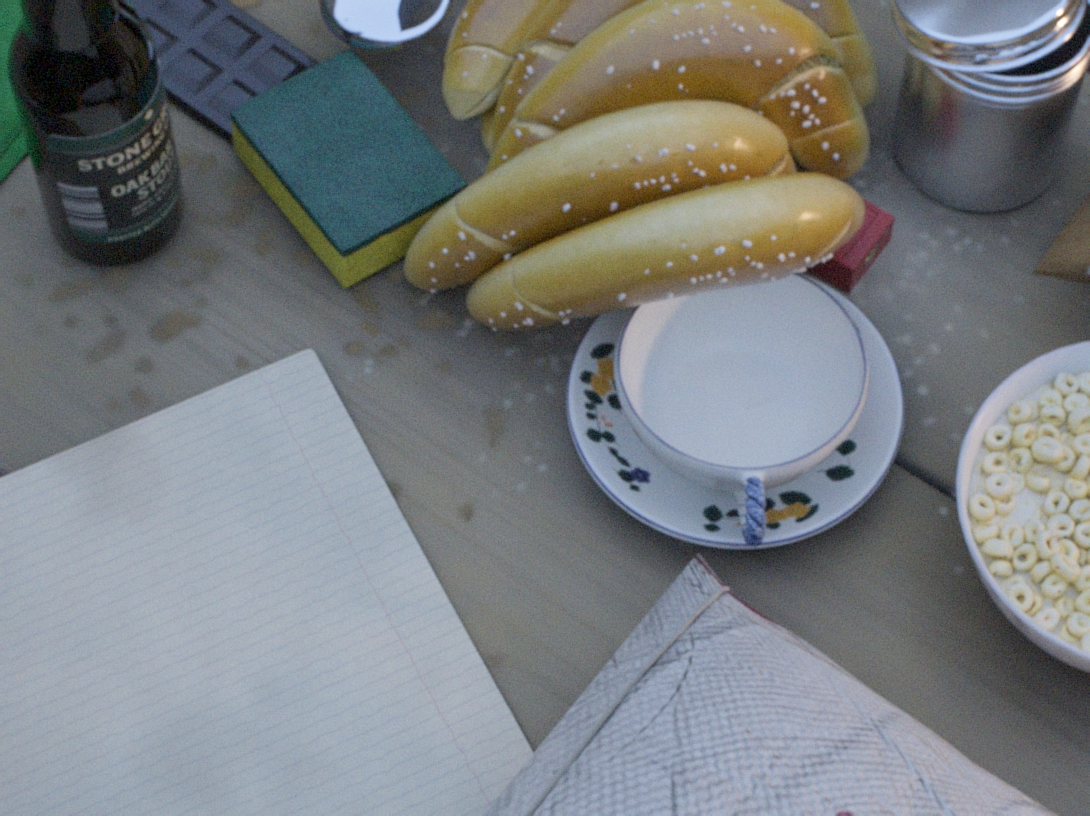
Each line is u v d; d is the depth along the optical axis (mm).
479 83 1182
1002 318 1171
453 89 1185
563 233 1109
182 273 1190
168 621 1108
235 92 1223
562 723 1024
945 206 1199
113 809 1071
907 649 1098
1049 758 1075
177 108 1232
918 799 933
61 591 1116
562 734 1015
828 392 1127
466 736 1082
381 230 1157
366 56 1244
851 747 949
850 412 1098
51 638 1106
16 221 1205
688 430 1130
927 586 1111
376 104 1189
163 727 1087
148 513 1132
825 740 951
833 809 927
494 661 1100
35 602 1113
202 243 1197
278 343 1172
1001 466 1075
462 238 1117
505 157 1140
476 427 1150
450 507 1132
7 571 1120
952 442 1142
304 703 1090
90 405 1159
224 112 1221
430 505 1133
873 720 963
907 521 1125
